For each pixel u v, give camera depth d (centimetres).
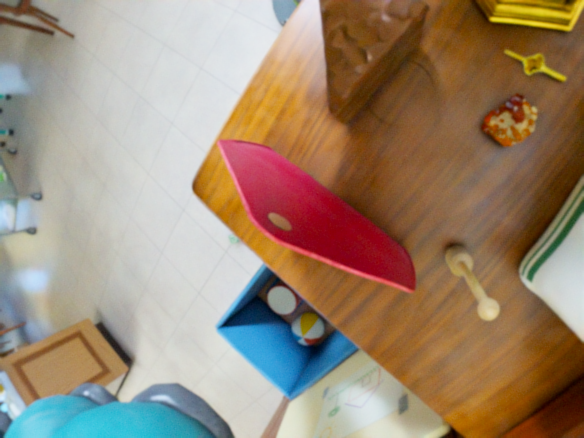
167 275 162.8
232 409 163.2
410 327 25.7
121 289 185.3
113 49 154.8
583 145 17.0
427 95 21.9
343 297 28.0
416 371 26.1
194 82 134.3
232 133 29.9
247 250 137.6
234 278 143.4
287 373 103.1
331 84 18.7
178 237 154.0
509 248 21.1
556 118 17.7
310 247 13.2
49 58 189.0
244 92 28.5
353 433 50.8
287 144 27.7
